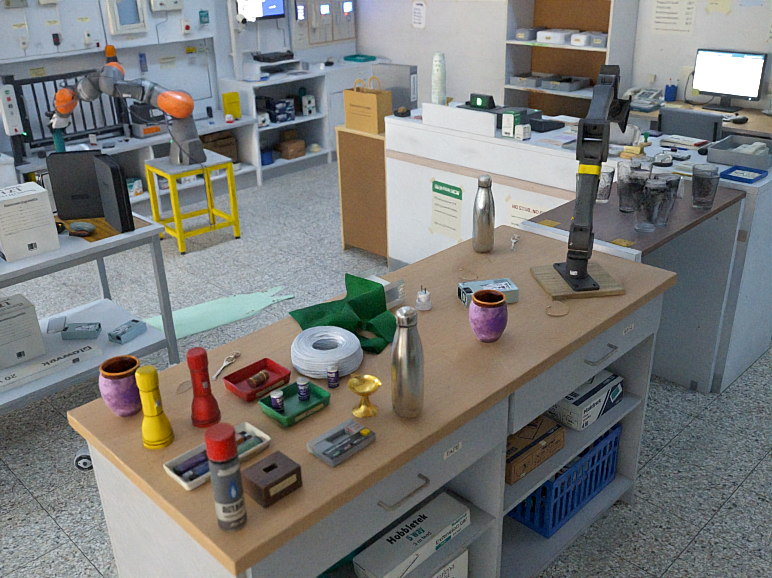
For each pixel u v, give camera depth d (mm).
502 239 2559
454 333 1968
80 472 2891
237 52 6032
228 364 1852
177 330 3910
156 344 3319
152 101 4628
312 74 6275
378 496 1535
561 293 2130
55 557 2493
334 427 1572
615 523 2558
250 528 1338
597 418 2356
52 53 5133
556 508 2331
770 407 3143
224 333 3879
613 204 2788
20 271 2768
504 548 2323
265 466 1415
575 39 5178
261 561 1340
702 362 3206
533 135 3681
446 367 1815
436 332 1976
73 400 3350
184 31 5733
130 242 3077
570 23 5491
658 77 5163
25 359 3196
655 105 4783
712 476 2761
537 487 2099
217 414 1630
